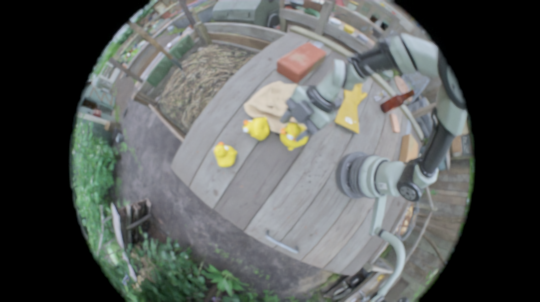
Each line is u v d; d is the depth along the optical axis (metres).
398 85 0.615
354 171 0.338
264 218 0.433
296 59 0.381
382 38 0.297
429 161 0.084
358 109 0.442
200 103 0.706
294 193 0.435
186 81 0.705
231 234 1.377
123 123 1.483
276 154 0.440
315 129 0.238
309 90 0.199
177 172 0.444
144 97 0.653
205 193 0.439
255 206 0.435
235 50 0.763
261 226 0.432
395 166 0.209
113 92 1.615
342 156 0.438
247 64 0.456
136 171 1.428
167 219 1.391
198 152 0.445
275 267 1.351
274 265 1.353
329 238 0.426
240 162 0.440
